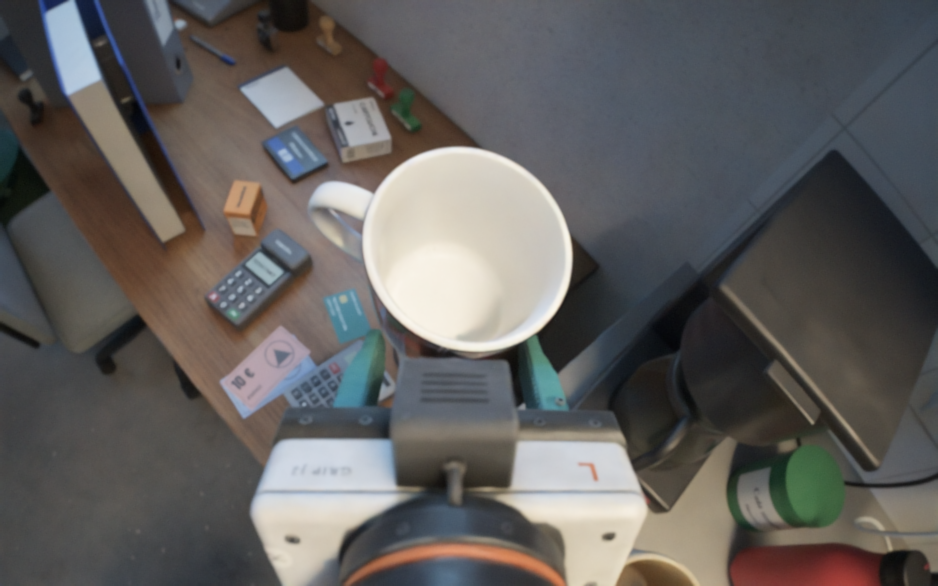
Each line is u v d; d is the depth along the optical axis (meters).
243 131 0.722
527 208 0.204
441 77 0.763
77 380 1.232
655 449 0.448
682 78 0.496
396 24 0.727
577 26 0.530
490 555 0.104
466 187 0.204
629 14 0.474
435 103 0.826
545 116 0.684
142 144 0.618
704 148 0.547
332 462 0.130
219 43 0.737
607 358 0.628
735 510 0.625
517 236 0.226
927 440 0.572
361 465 0.130
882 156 0.395
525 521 0.117
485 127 0.790
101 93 0.397
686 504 0.622
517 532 0.113
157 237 0.628
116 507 1.215
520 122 0.727
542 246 0.211
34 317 0.757
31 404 1.185
